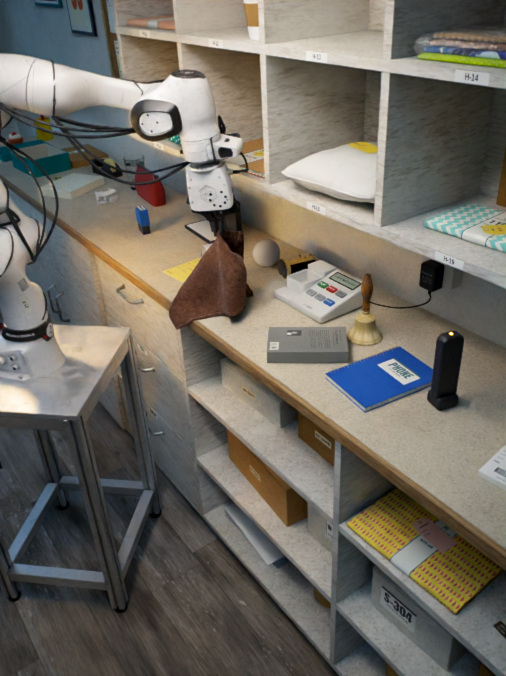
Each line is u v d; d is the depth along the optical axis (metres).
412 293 1.601
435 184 1.228
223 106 1.677
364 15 1.395
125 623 1.895
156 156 2.524
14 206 1.514
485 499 1.033
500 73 0.886
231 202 1.437
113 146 2.844
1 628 1.900
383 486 1.414
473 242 1.103
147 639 1.847
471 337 1.455
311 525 1.669
